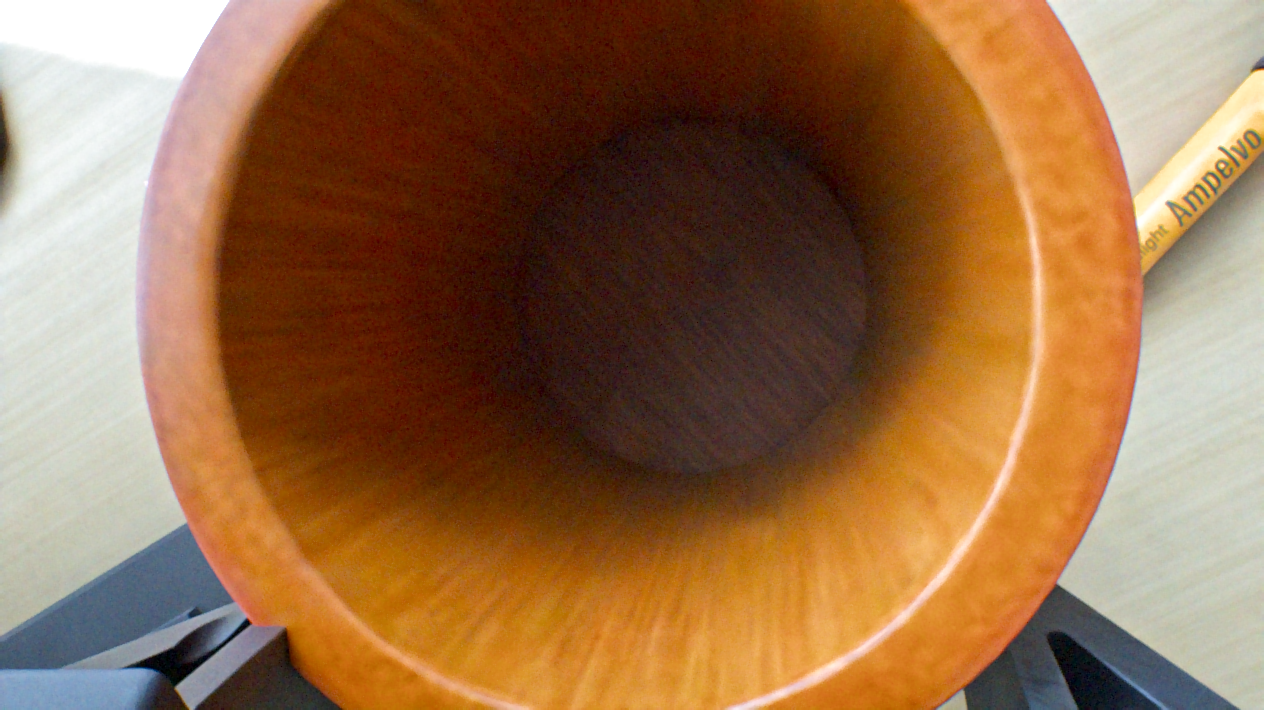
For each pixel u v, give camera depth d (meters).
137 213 0.269
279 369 0.118
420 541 0.131
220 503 0.106
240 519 0.106
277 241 0.117
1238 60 0.219
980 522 0.093
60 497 0.281
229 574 0.106
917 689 0.095
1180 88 0.221
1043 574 0.092
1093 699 0.103
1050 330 0.090
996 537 0.092
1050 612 0.106
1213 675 0.231
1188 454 0.228
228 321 0.107
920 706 0.095
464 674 0.106
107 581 0.257
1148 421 0.229
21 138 0.274
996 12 0.088
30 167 0.274
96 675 0.081
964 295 0.120
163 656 0.101
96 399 0.277
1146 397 0.228
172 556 0.253
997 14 0.088
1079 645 0.102
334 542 0.113
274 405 0.115
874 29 0.103
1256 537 0.227
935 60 0.094
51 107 0.271
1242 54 0.218
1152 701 0.094
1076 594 0.235
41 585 0.285
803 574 0.129
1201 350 0.225
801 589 0.124
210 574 0.252
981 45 0.089
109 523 0.279
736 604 0.130
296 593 0.105
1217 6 0.218
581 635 0.124
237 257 0.108
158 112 0.266
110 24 0.266
